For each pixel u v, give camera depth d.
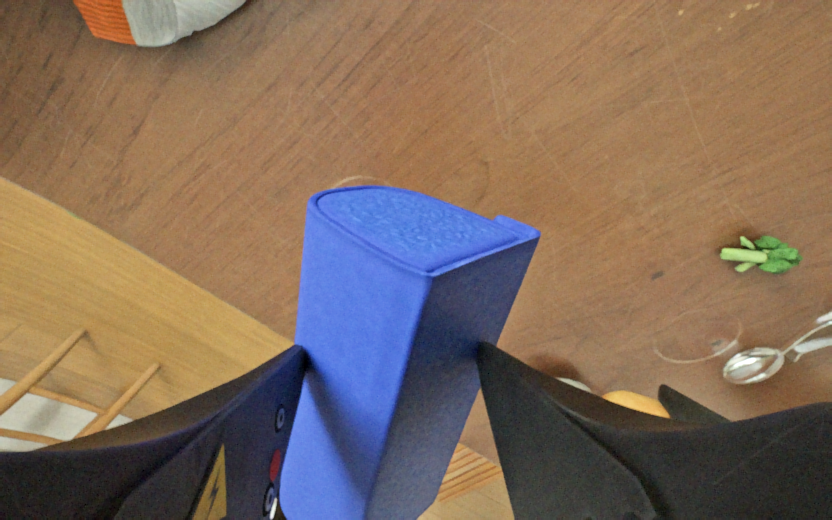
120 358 1.428
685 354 0.357
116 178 0.268
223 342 1.383
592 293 0.320
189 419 0.077
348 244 0.112
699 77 0.233
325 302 0.128
